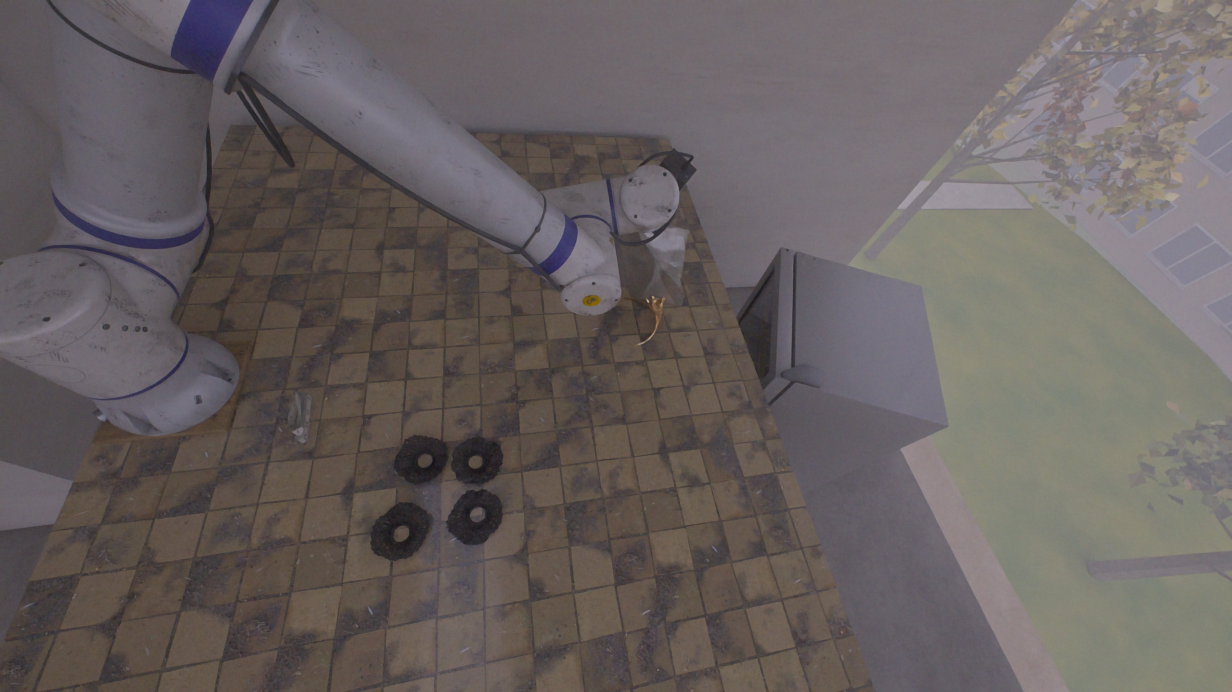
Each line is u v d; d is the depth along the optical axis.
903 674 1.536
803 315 1.187
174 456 0.762
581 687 0.679
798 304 1.205
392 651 0.668
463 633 0.693
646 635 0.728
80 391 0.654
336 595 0.694
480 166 0.501
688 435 0.926
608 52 1.248
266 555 0.708
